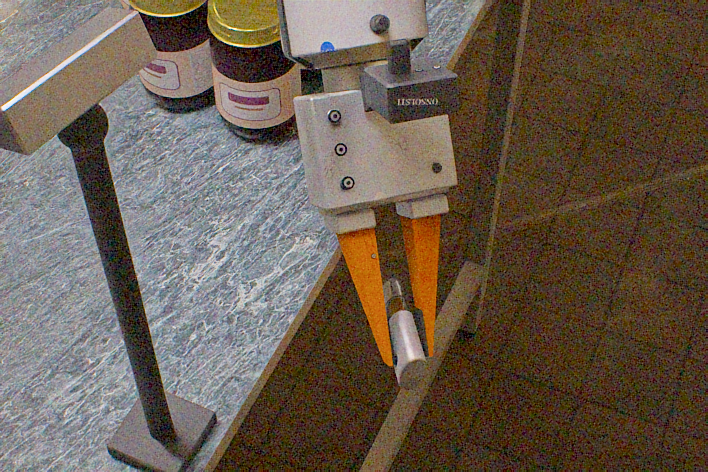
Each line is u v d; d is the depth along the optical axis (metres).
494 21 2.526
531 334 1.992
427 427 1.874
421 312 0.740
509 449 1.848
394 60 0.625
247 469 1.824
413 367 0.728
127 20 0.556
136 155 1.014
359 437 1.862
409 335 0.734
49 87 0.532
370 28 0.670
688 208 2.179
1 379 0.864
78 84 0.543
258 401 1.905
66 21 1.131
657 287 2.058
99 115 0.571
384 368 1.947
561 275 2.075
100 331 0.893
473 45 2.475
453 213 2.169
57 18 1.133
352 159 0.697
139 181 0.994
